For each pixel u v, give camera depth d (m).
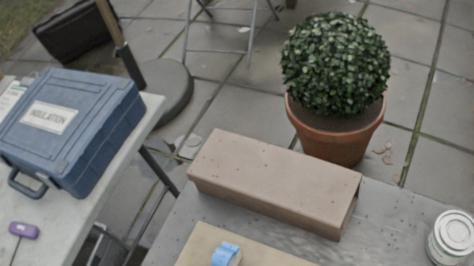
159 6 2.139
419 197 0.550
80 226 0.667
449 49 1.779
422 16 1.908
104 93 0.672
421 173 1.497
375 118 1.253
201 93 1.756
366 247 0.527
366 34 1.036
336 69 1.017
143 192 1.566
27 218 0.686
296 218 0.509
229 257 0.476
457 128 1.572
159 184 1.574
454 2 1.965
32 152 0.634
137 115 0.728
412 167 1.511
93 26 1.808
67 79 0.707
